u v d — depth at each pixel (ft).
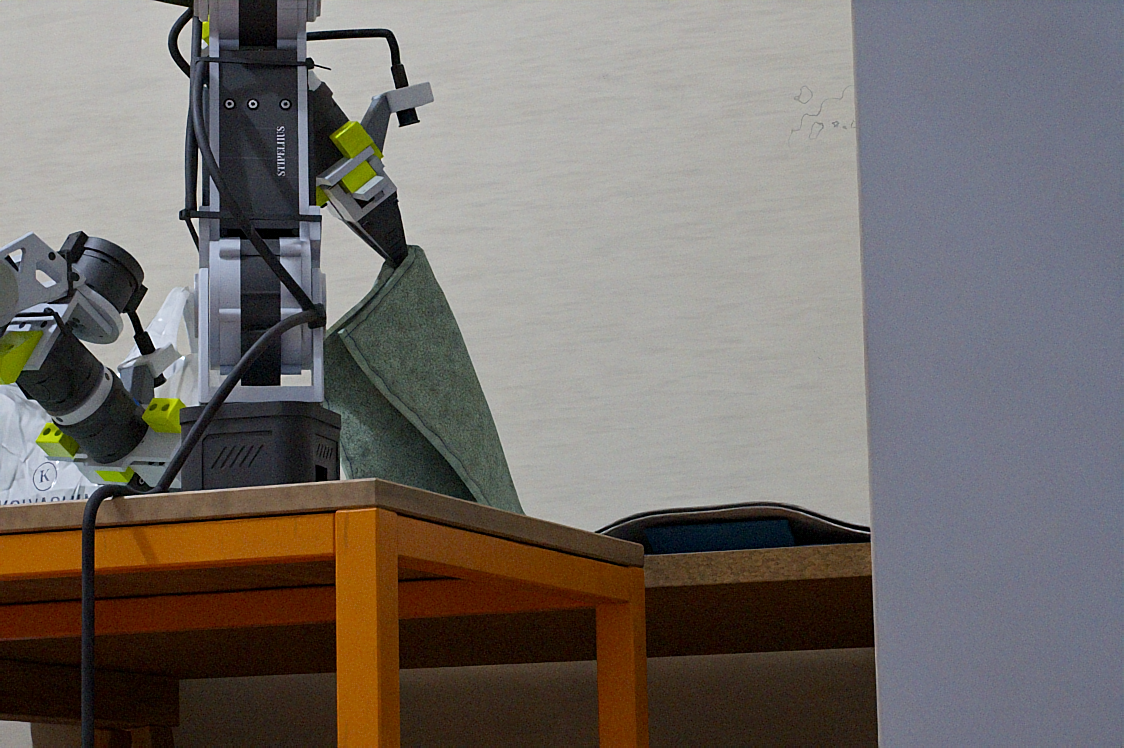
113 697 9.199
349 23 9.889
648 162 9.461
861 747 8.977
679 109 9.449
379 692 5.516
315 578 6.882
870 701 8.986
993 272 2.562
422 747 9.461
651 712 9.217
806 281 9.230
